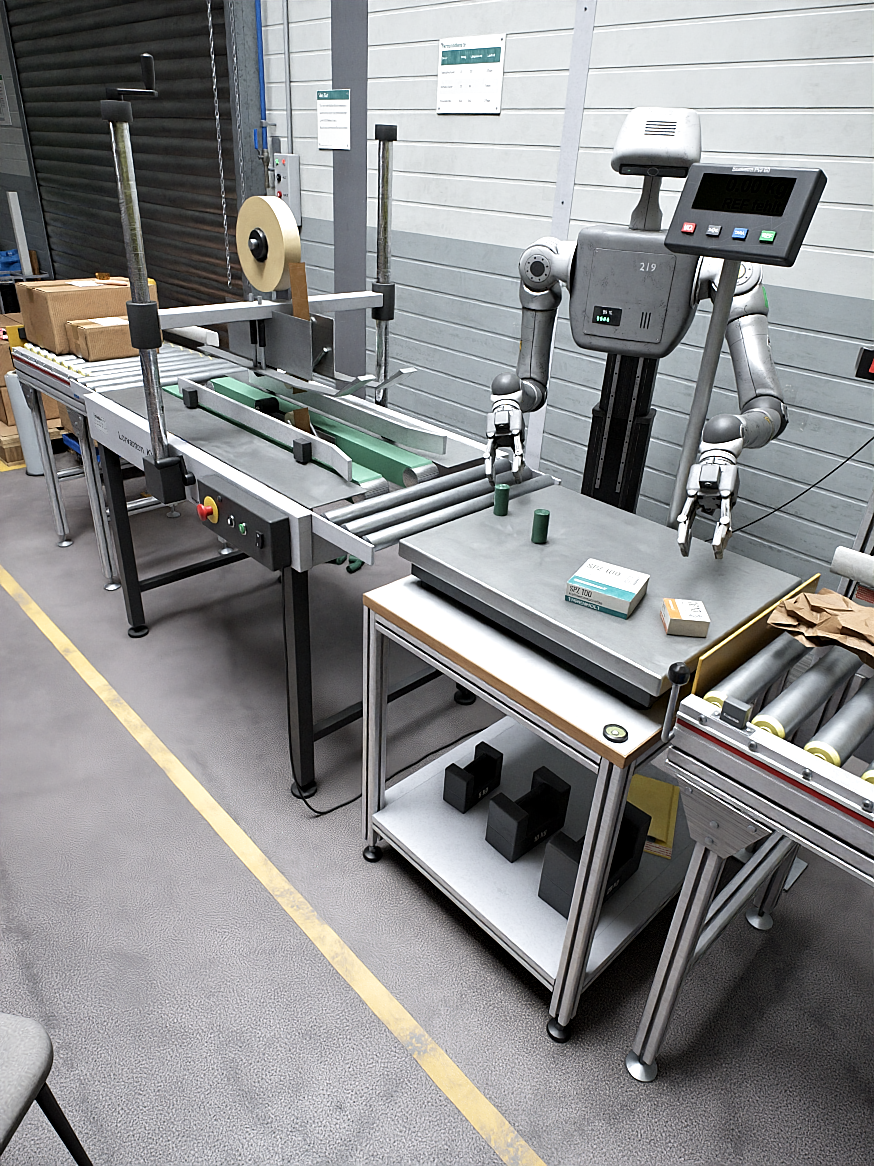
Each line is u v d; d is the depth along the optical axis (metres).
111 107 1.544
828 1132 1.378
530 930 1.525
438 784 1.868
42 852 1.834
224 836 1.902
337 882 1.799
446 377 3.048
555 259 1.805
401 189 2.917
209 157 3.626
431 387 3.129
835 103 1.820
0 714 2.263
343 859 1.858
